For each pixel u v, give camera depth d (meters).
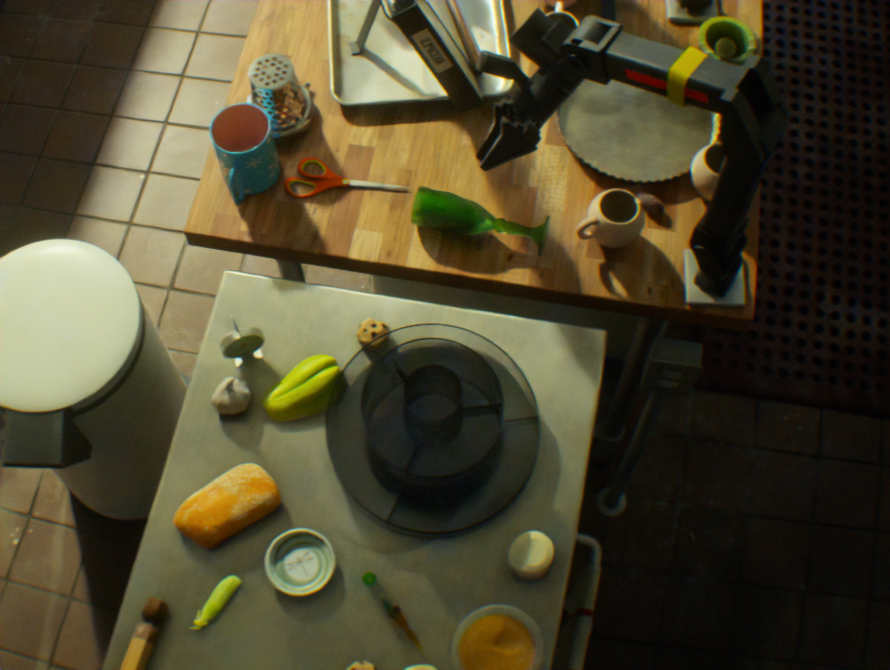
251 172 1.832
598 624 2.278
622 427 2.218
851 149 2.730
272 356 1.745
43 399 1.997
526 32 1.536
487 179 1.830
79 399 1.992
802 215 2.663
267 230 1.848
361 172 1.875
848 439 2.371
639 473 2.432
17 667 2.432
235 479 1.611
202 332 2.794
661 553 2.331
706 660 2.191
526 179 1.818
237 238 1.849
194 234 1.869
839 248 2.600
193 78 3.200
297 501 1.622
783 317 2.539
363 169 1.878
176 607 1.568
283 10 2.078
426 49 1.718
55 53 3.330
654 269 1.700
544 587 1.497
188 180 3.026
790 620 2.194
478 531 1.554
